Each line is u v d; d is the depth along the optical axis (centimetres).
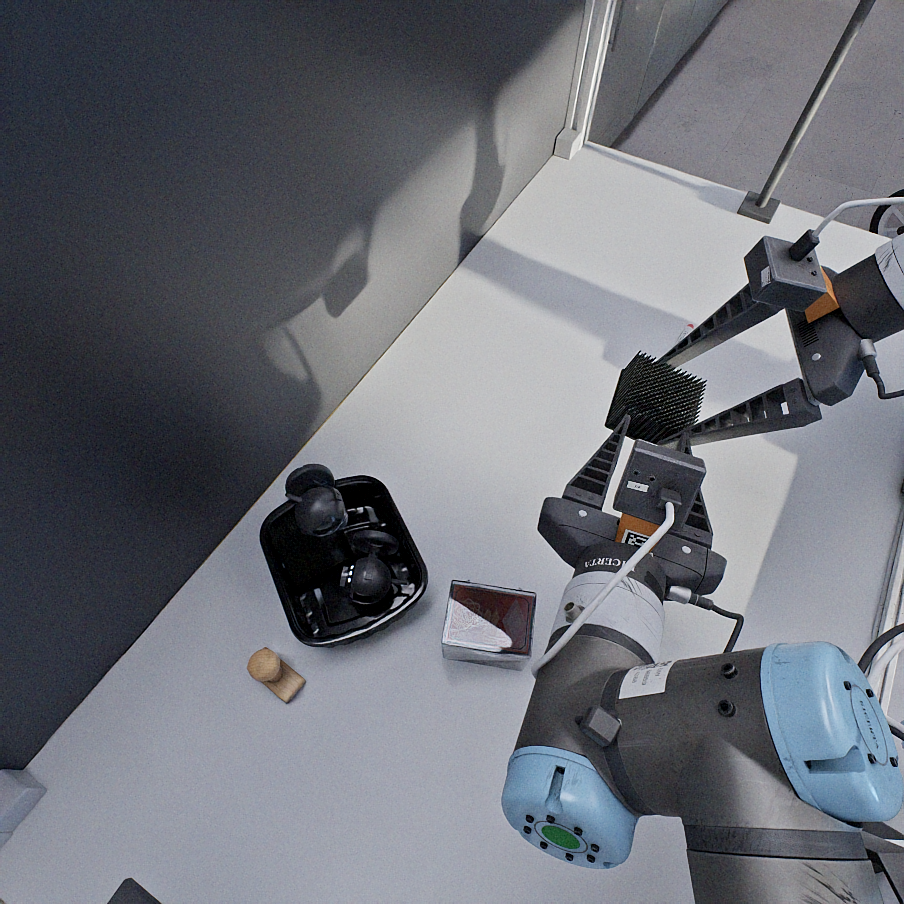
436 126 75.8
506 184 104.3
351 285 74.8
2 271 38.6
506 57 84.0
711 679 24.6
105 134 40.4
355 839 59.3
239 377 63.7
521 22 83.4
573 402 87.1
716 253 103.8
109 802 60.8
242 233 54.9
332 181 62.7
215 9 43.3
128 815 60.2
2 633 51.8
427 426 84.6
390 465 81.2
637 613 33.8
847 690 22.4
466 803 60.9
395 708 65.4
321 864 58.3
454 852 58.8
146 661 67.7
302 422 79.4
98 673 65.8
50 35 35.3
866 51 302.8
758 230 106.9
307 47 52.1
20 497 47.1
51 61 35.9
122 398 51.3
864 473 81.4
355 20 55.7
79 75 37.5
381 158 68.5
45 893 57.2
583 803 25.9
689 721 24.2
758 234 106.4
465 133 83.3
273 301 63.0
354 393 87.4
